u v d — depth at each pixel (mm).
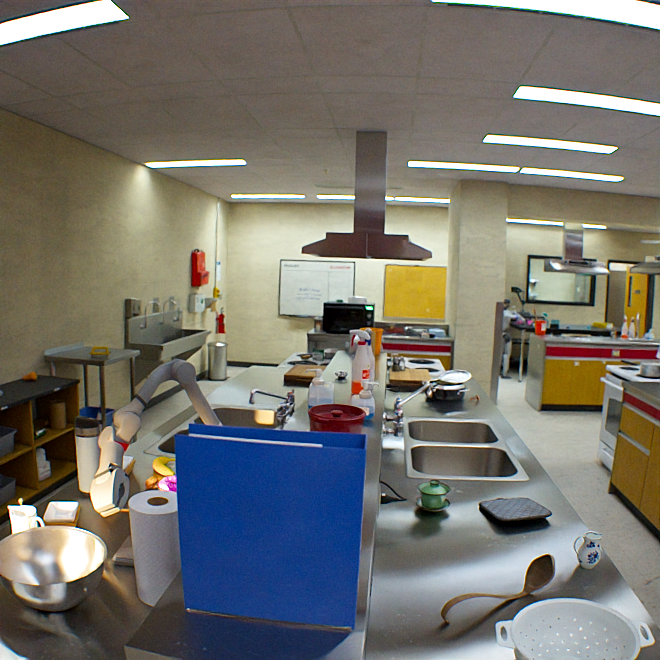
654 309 9554
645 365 3793
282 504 765
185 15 2058
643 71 2252
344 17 2097
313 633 759
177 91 3105
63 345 4224
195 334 6321
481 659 861
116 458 1361
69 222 4212
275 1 1957
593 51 2145
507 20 1983
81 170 4316
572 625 856
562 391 6333
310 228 8611
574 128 3436
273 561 774
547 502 1599
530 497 1647
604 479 4039
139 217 5545
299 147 4679
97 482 1296
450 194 6948
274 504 766
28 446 3169
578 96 2803
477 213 5843
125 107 3388
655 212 5685
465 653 883
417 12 2006
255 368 3882
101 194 4705
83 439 1488
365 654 889
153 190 5837
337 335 6248
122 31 2175
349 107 3433
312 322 8720
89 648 826
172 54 2502
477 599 1074
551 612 871
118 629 902
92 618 922
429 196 7310
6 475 3234
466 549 1315
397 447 2189
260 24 2180
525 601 1051
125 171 5132
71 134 4030
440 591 1115
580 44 2098
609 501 3586
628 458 3457
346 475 752
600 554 1159
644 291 9786
